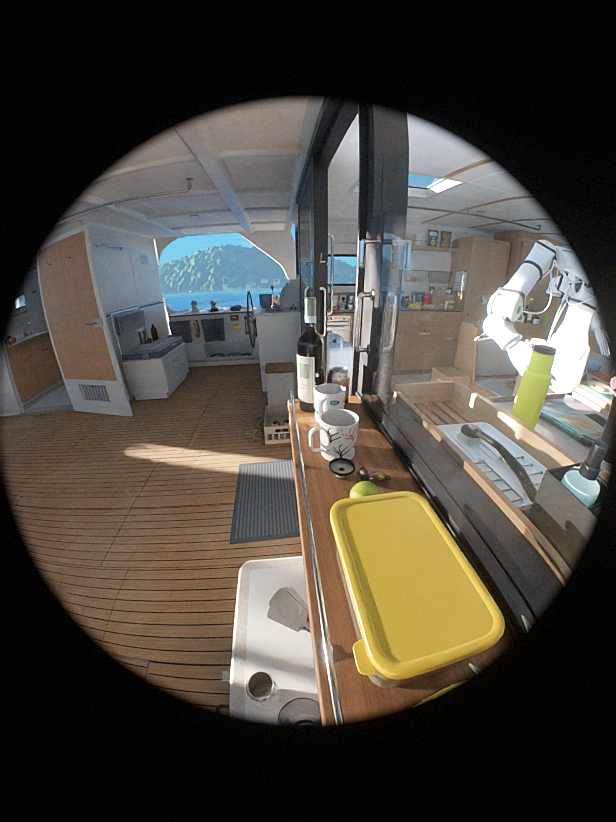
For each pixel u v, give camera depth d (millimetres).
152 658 904
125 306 3235
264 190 2142
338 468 517
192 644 979
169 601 1140
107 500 1714
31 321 3638
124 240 3139
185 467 2053
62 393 3562
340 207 2736
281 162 1624
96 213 2158
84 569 1240
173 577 1252
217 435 2474
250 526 1545
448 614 220
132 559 1327
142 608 1098
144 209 2384
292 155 1468
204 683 844
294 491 1799
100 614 1037
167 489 1830
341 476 512
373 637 207
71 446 2312
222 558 1360
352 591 247
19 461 2062
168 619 1065
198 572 1283
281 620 670
